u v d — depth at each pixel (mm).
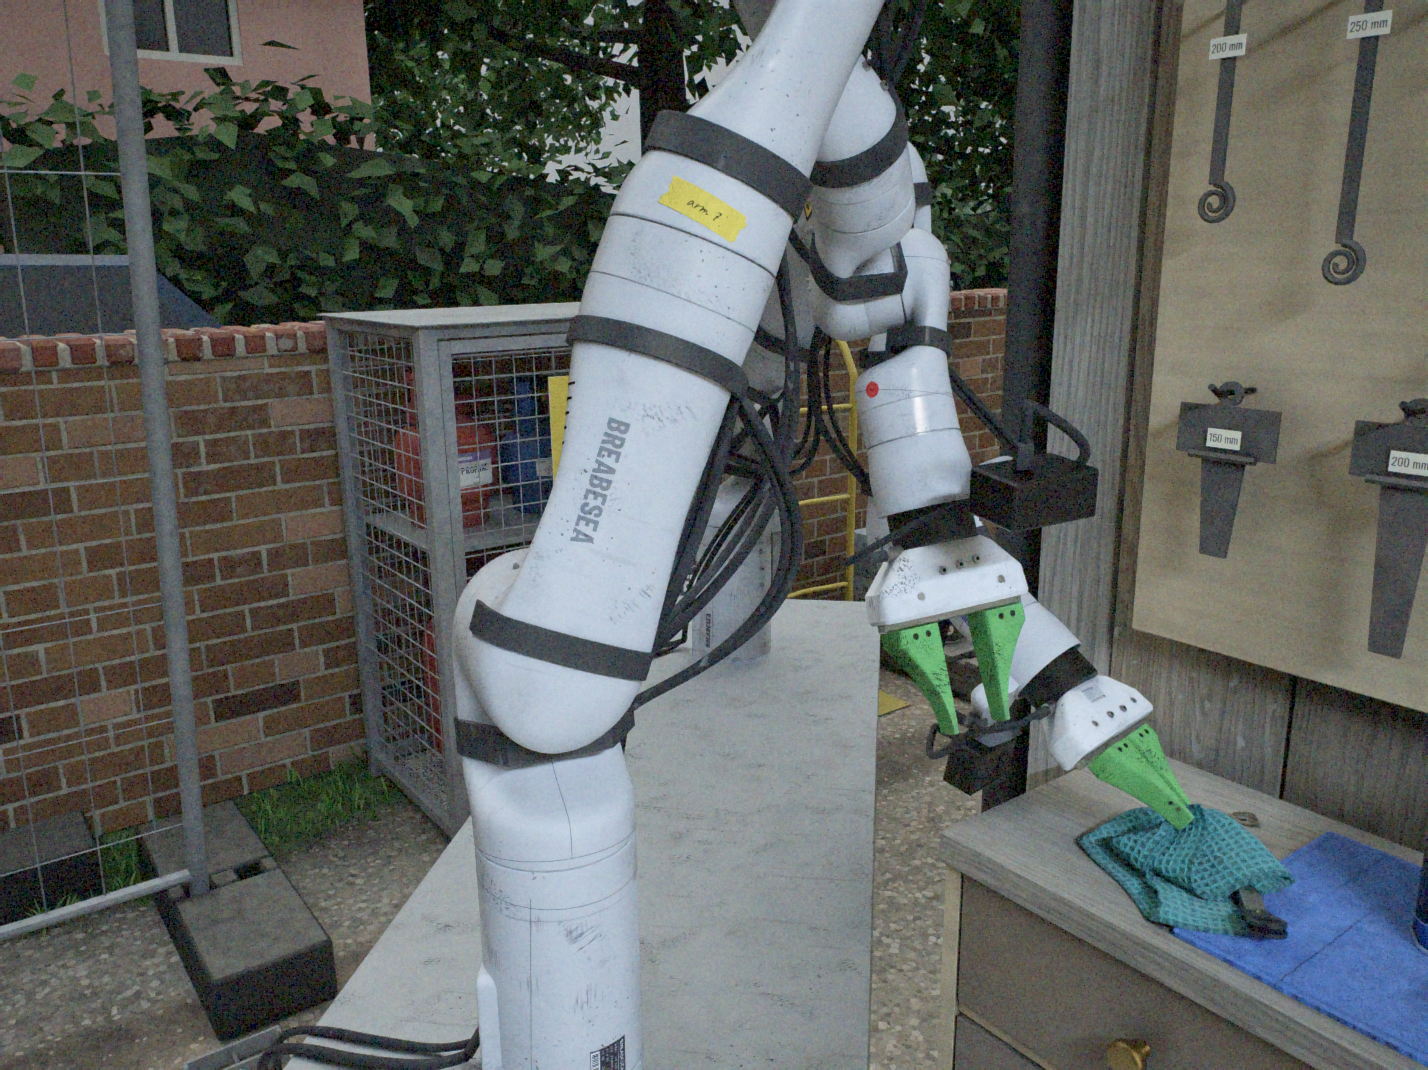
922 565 790
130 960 2284
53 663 2638
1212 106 975
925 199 940
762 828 976
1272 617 1004
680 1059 699
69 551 2614
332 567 2999
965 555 804
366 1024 735
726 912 853
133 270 1765
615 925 621
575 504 547
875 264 800
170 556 1976
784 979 774
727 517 1299
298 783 3038
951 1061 1047
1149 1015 858
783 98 534
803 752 1122
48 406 2533
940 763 3103
